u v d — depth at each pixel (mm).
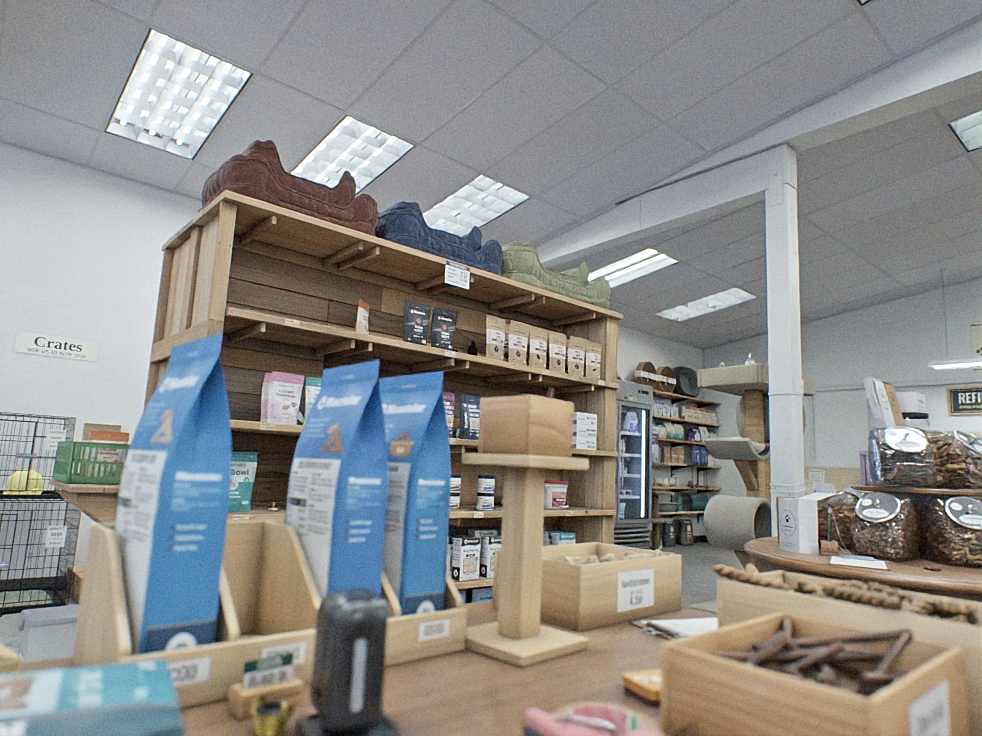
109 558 791
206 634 786
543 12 3515
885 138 4814
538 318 4170
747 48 3843
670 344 9811
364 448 980
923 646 750
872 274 7515
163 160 4730
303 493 1003
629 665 984
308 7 3420
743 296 8247
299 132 4469
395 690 827
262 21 3501
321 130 4456
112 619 743
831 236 6445
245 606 1015
